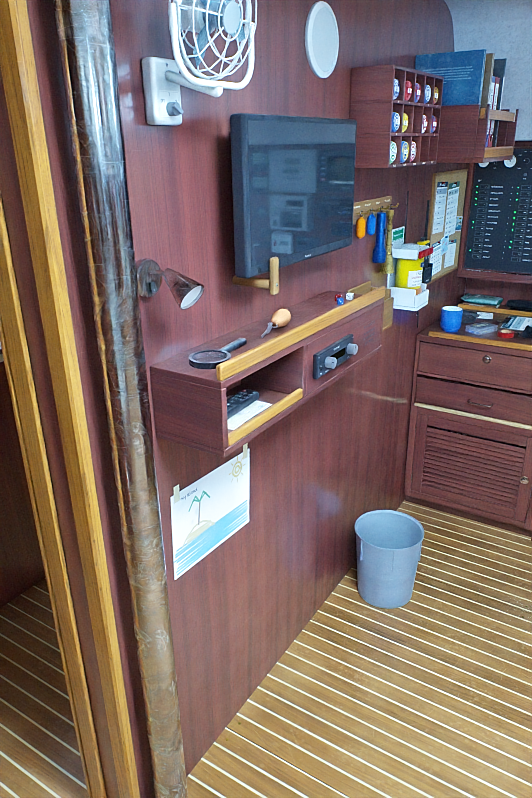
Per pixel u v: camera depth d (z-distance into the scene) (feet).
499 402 7.804
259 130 3.758
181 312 3.941
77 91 2.709
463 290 9.696
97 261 3.002
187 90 3.588
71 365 3.209
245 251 3.915
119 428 3.354
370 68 5.098
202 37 3.015
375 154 5.317
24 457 3.658
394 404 7.926
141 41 3.226
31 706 5.897
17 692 6.050
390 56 5.793
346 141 4.743
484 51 5.924
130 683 4.269
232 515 4.987
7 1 2.565
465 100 6.153
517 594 7.261
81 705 4.382
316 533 6.571
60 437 3.456
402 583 6.918
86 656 4.168
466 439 8.222
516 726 5.626
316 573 6.798
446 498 8.689
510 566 7.740
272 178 3.981
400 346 7.676
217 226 4.080
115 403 3.296
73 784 5.170
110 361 3.203
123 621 4.066
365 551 6.870
